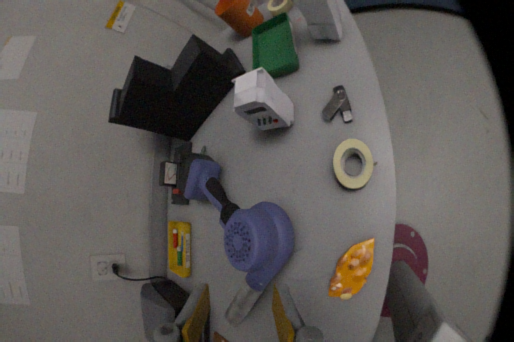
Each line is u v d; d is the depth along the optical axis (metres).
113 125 0.427
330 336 0.181
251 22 0.275
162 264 0.534
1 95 0.124
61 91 0.289
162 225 0.537
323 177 0.213
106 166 0.421
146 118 0.344
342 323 0.172
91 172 0.389
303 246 0.231
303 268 0.228
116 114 0.307
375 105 0.149
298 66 0.228
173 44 0.547
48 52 0.218
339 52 0.177
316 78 0.212
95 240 0.398
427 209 0.455
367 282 0.156
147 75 0.277
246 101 0.195
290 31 0.214
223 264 0.351
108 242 0.427
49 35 0.198
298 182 0.242
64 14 0.208
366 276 0.155
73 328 0.312
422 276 0.420
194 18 0.603
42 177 0.279
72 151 0.342
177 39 0.557
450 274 0.266
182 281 0.470
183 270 0.459
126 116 0.315
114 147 0.435
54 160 0.303
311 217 0.225
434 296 0.337
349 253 0.175
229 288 0.335
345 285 0.174
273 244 0.193
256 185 0.299
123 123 0.327
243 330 0.301
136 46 0.440
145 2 0.419
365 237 0.166
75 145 0.347
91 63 0.341
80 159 0.362
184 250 0.423
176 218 0.501
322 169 0.214
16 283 0.192
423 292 0.213
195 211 0.430
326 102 0.204
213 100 0.367
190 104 0.356
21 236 0.225
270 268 0.210
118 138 0.442
